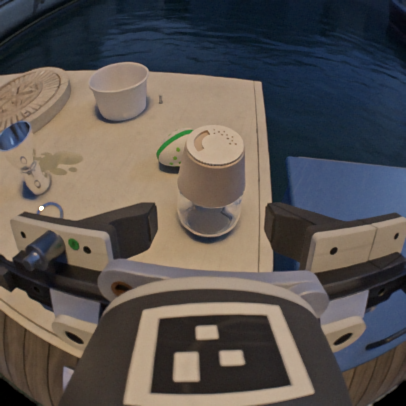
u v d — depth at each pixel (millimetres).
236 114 403
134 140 350
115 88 422
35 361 454
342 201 424
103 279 50
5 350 387
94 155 325
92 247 68
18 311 150
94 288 61
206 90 452
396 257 63
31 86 412
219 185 189
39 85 416
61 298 57
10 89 412
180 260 229
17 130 242
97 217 110
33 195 267
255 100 436
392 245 66
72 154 324
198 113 400
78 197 274
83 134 355
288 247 115
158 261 227
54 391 317
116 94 341
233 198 203
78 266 69
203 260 230
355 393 311
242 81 483
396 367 310
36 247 56
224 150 188
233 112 406
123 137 353
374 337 211
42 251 57
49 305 64
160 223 259
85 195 277
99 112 395
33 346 530
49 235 65
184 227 257
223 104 421
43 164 304
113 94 337
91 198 274
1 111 353
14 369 282
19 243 70
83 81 472
